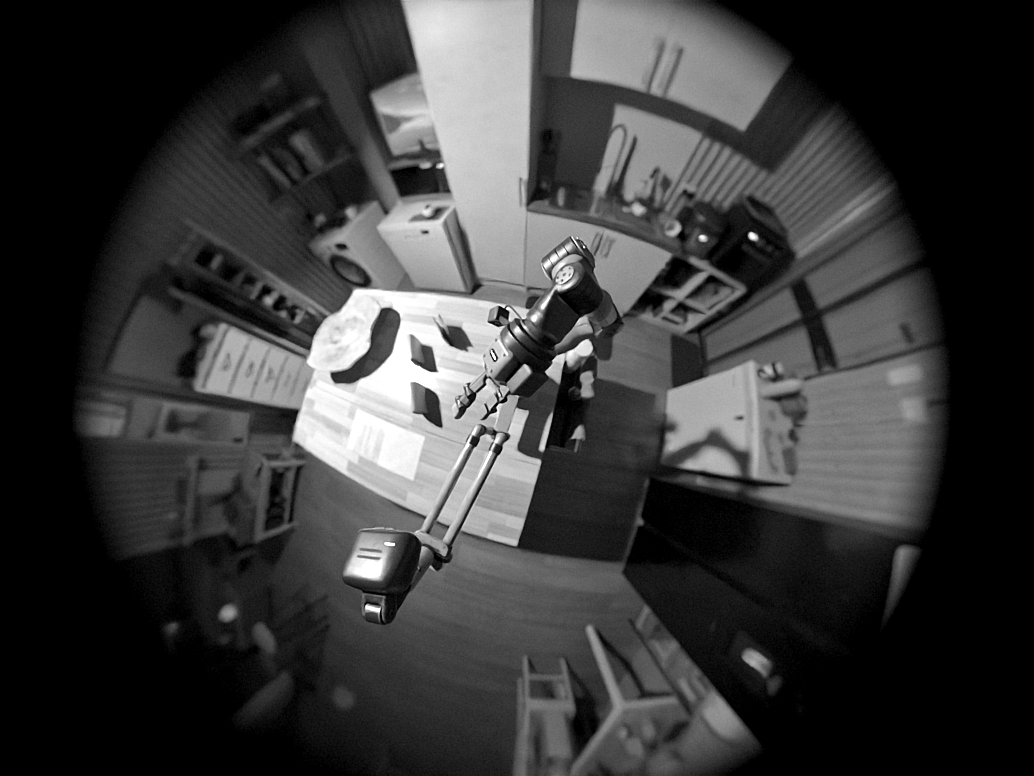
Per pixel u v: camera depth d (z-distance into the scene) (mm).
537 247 1206
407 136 676
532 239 1148
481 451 595
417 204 1033
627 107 452
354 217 1090
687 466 1058
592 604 1114
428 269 1448
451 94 380
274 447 1306
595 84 396
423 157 776
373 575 124
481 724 717
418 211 1011
